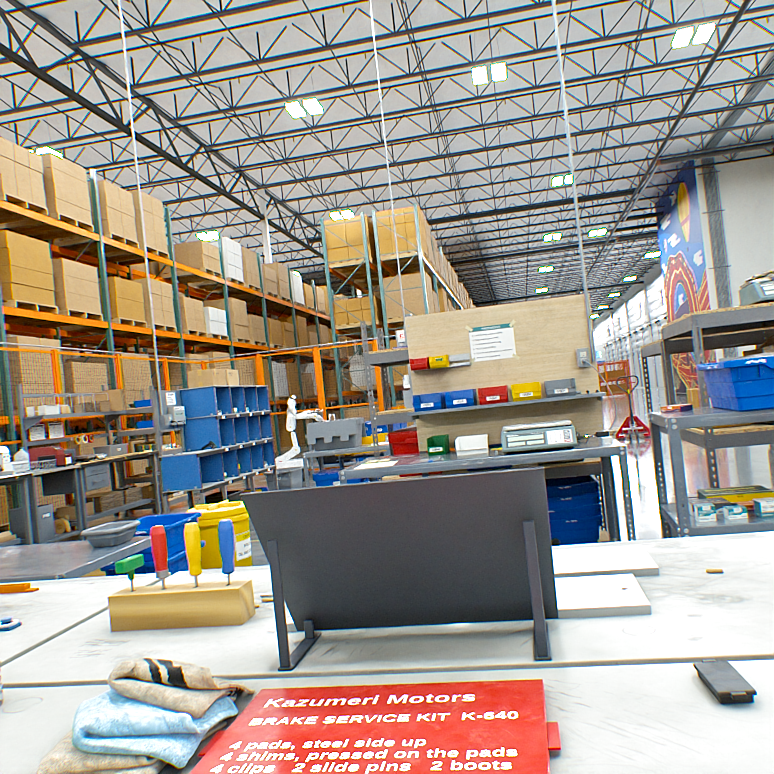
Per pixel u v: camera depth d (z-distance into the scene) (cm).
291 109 1707.6
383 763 76.2
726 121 2449.1
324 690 97.6
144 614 140.9
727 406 300.1
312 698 95.3
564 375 448.2
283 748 82.0
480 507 105.7
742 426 374.3
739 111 2365.0
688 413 305.9
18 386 859.4
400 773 73.8
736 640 103.5
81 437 955.5
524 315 452.5
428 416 463.7
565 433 381.5
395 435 491.5
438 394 460.8
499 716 84.2
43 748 92.3
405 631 123.3
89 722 82.0
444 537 109.9
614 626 114.7
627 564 145.2
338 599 120.6
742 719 80.4
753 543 157.5
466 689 92.9
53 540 785.9
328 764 77.2
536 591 103.8
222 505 566.7
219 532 140.7
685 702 86.0
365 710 89.8
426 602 119.0
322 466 819.2
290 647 121.4
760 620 110.4
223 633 133.4
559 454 374.4
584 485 474.3
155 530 143.0
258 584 168.9
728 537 165.4
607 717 84.3
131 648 130.3
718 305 2759.1
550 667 102.9
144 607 140.9
